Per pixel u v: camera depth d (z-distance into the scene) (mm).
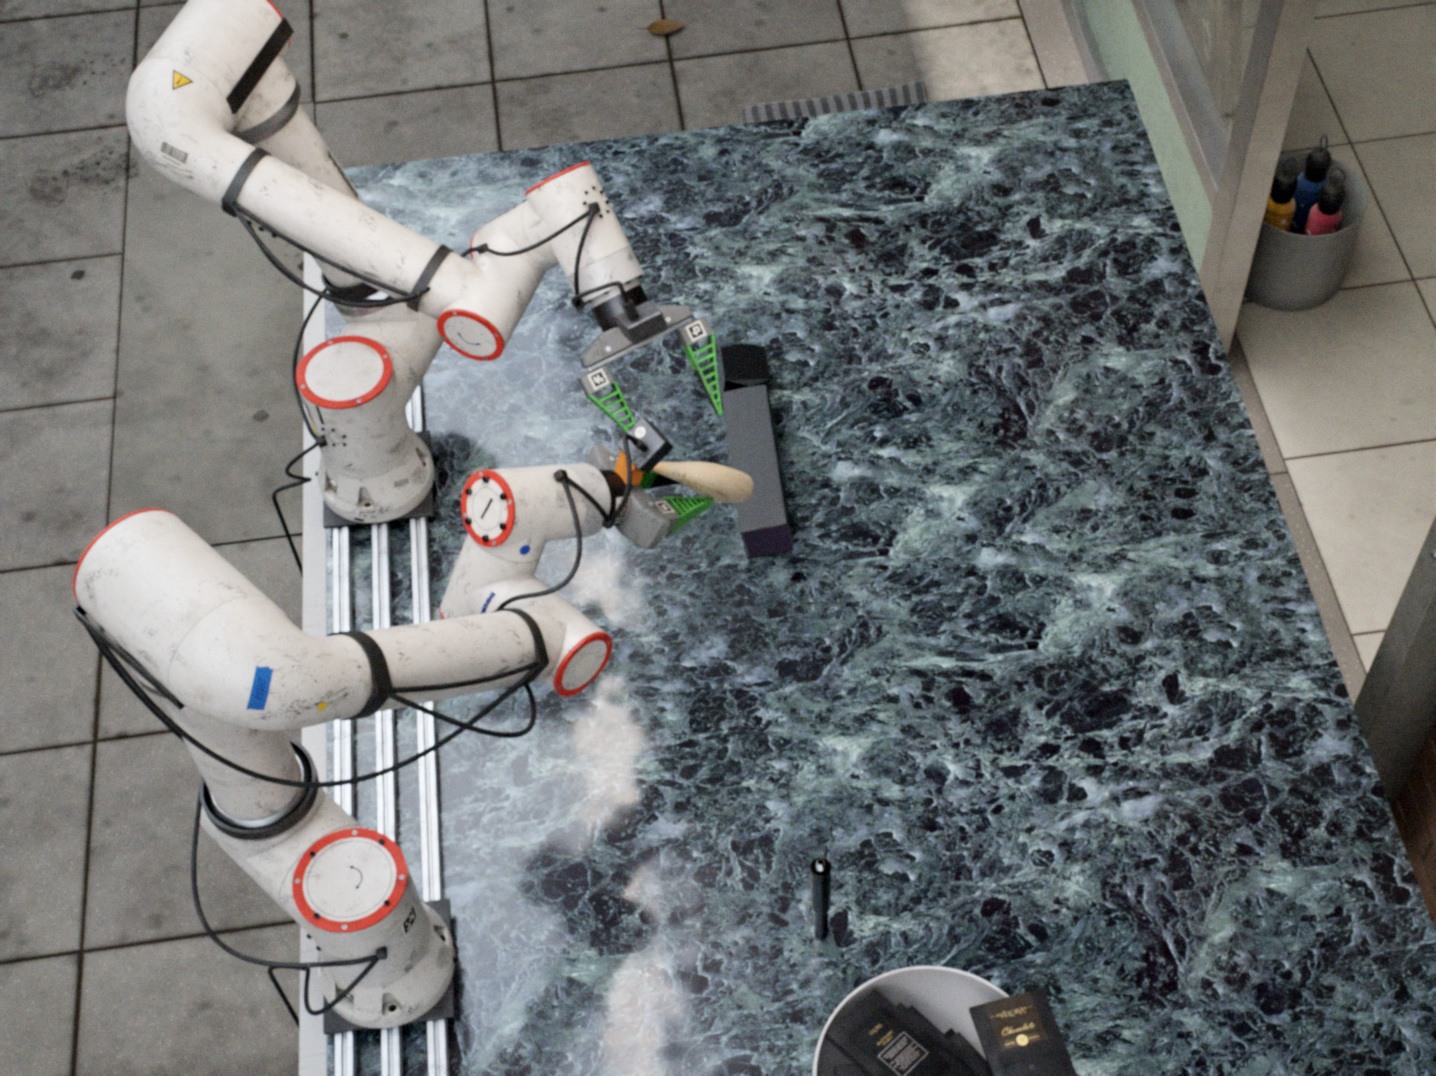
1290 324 3865
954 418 2608
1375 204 4043
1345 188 3846
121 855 3300
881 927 2190
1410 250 3965
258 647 1664
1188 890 2200
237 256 4102
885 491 2542
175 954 3191
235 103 2158
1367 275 3931
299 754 2044
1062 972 2150
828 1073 2033
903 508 2525
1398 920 2168
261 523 3694
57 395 3902
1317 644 2379
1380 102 4216
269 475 3760
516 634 1916
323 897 1978
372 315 2425
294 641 1687
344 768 2316
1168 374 2635
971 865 2229
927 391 2637
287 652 1676
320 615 2472
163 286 4061
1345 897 2187
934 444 2584
